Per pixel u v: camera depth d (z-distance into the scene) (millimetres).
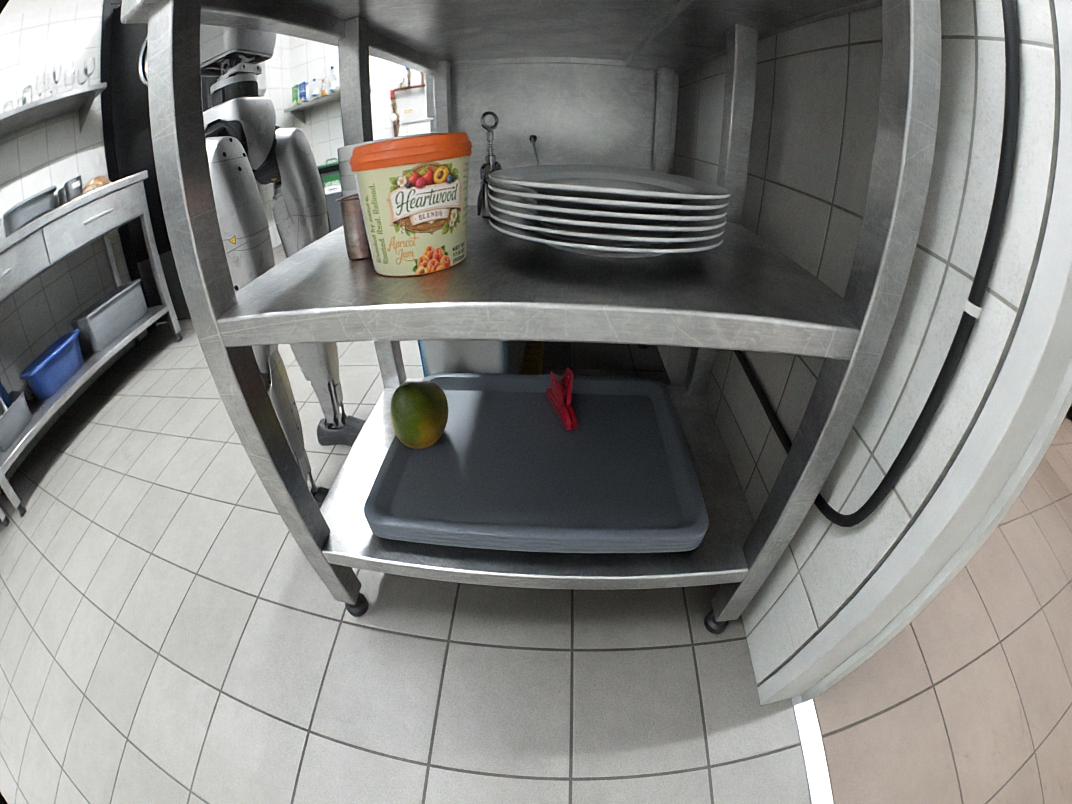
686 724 457
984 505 202
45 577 401
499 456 601
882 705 400
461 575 478
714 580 475
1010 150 106
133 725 289
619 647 568
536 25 578
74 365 873
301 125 2757
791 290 332
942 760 268
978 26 84
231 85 367
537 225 355
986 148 134
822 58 311
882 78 178
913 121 167
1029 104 74
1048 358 120
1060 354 116
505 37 661
